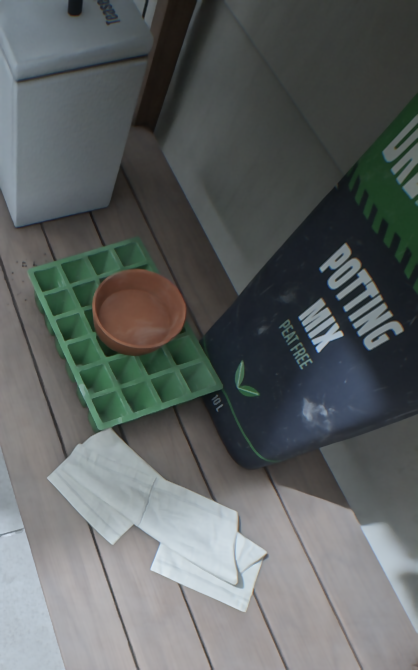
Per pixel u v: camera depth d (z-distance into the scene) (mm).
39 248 530
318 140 391
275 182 448
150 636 395
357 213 244
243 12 427
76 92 394
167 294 426
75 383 474
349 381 278
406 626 396
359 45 335
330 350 285
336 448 462
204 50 495
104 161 476
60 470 442
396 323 239
